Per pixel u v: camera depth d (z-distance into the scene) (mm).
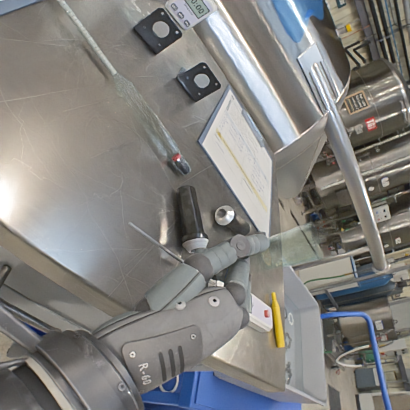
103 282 191
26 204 160
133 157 265
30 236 156
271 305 422
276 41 759
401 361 5337
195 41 554
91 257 190
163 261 252
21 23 194
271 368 355
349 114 3537
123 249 217
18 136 168
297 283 1004
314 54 828
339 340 4079
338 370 4128
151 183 276
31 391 89
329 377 3726
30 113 181
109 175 231
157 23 422
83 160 212
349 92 3497
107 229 210
